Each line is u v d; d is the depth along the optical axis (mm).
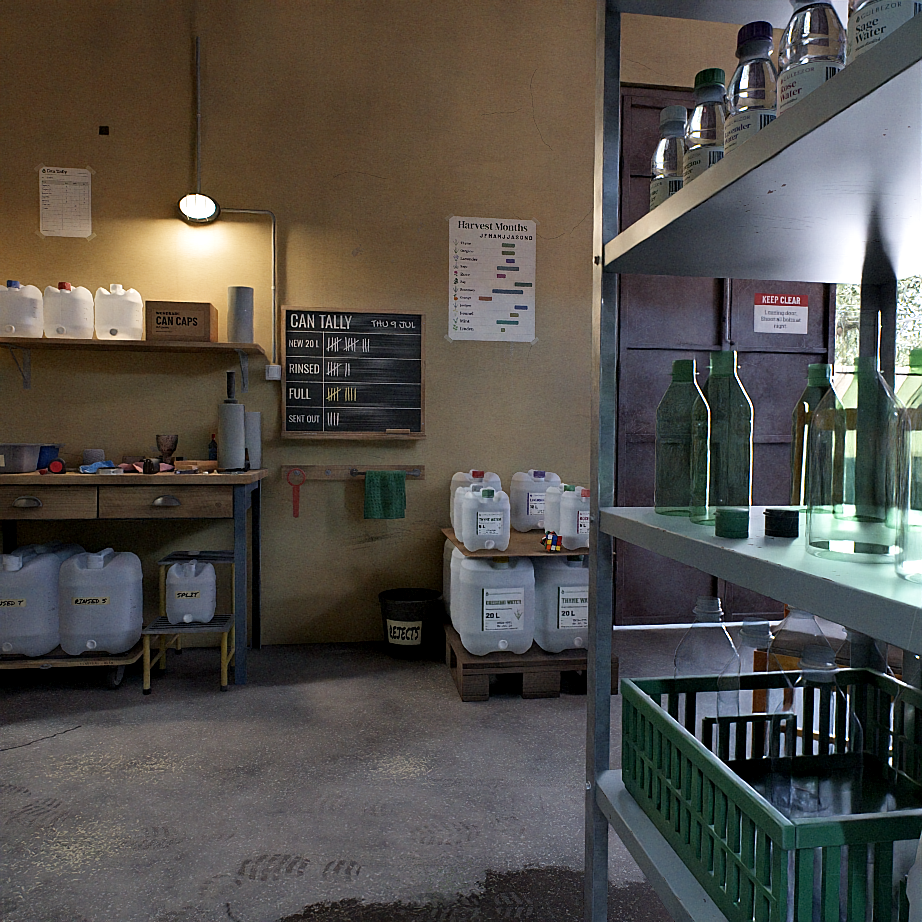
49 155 3141
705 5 988
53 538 3198
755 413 3743
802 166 610
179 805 1903
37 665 2676
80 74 3148
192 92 3219
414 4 3351
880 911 637
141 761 2155
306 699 2667
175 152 3217
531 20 3435
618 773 1032
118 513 2729
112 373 3210
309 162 3305
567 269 3504
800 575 550
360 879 1593
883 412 1075
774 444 3765
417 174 3380
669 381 3667
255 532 3290
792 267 974
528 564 2730
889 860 636
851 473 6359
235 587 2803
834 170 618
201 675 2921
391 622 3143
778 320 3744
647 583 3688
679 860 822
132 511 2737
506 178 3444
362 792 1979
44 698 2656
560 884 1581
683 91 3599
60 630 2725
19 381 3155
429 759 2183
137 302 3055
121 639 2751
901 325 8322
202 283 3254
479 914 1480
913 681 1066
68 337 3068
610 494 1030
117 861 1653
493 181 3435
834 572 546
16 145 3120
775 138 584
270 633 3353
